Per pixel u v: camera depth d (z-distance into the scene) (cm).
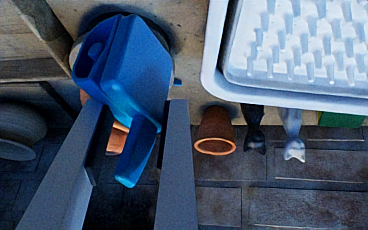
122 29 12.7
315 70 47.2
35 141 68.1
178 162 10.7
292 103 48.6
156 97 13.3
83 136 11.7
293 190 64.9
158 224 9.1
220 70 48.2
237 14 36.1
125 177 11.4
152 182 70.7
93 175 11.3
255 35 40.6
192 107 66.5
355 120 58.4
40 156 78.4
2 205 73.7
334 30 37.5
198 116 69.4
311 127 70.7
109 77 11.3
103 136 12.3
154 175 71.2
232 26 37.9
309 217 61.9
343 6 35.6
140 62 12.8
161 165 10.9
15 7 40.4
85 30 50.2
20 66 55.6
